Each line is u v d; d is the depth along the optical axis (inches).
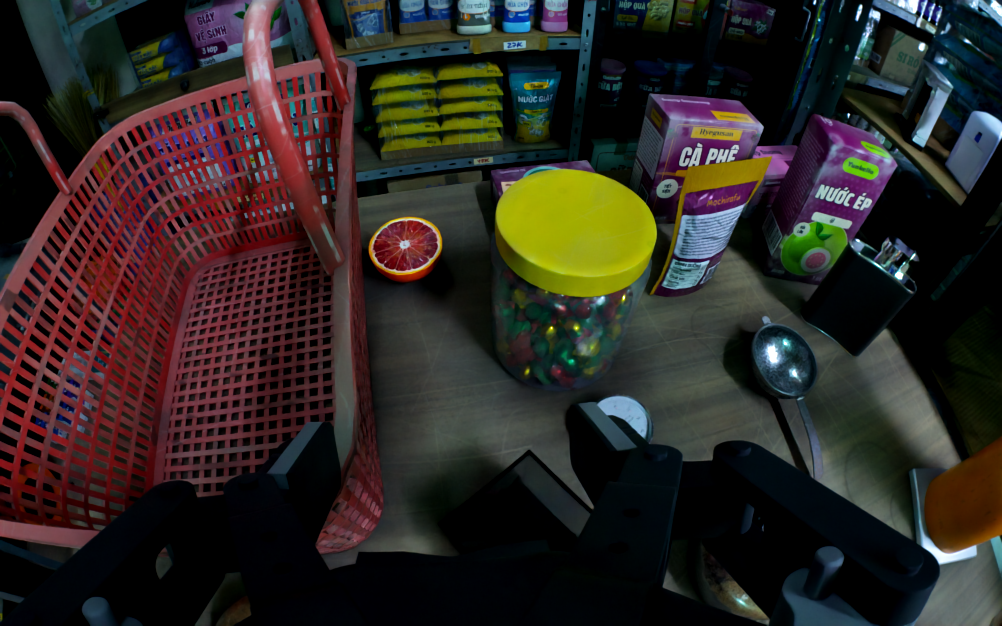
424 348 16.43
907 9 42.94
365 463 8.48
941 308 14.20
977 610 7.01
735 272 18.82
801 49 49.88
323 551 9.74
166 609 2.09
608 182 13.14
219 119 15.21
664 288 17.52
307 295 17.88
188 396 14.64
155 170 15.49
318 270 18.87
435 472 13.42
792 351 15.32
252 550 2.03
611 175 23.36
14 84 34.37
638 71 57.70
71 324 50.66
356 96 62.26
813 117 14.10
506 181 20.20
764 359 15.61
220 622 8.32
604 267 10.88
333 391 15.07
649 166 18.95
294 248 19.71
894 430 13.12
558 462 13.61
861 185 13.58
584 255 11.17
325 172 18.18
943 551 8.96
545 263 10.97
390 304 17.76
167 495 2.76
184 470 12.70
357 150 59.88
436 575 2.23
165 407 14.24
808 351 14.65
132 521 2.31
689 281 17.06
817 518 2.10
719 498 3.11
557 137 61.30
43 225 9.45
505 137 61.18
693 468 3.46
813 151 14.24
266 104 5.52
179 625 2.15
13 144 36.53
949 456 11.81
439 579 2.19
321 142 17.22
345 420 5.91
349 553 11.61
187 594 2.49
